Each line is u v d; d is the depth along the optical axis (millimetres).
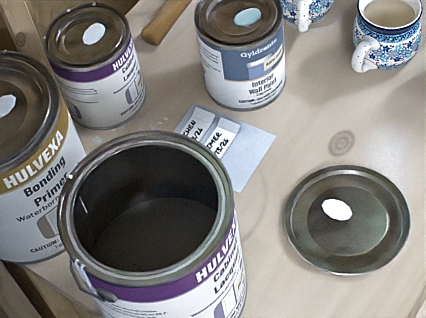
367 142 992
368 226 925
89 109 1000
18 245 894
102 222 865
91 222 842
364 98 1031
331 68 1064
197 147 779
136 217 881
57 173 844
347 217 933
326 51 1081
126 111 1023
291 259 910
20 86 846
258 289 893
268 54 960
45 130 806
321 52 1081
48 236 899
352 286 886
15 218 848
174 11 1112
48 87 833
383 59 1016
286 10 1076
